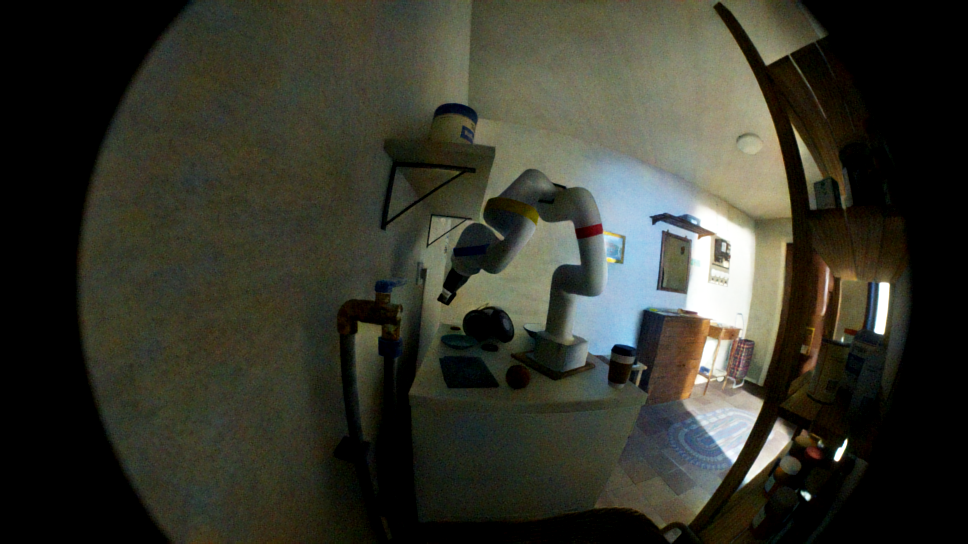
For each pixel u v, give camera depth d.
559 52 0.926
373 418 0.446
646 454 1.179
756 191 1.547
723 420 1.362
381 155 0.364
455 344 0.751
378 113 0.304
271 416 0.147
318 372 0.247
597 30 0.699
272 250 0.159
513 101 1.483
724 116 0.907
